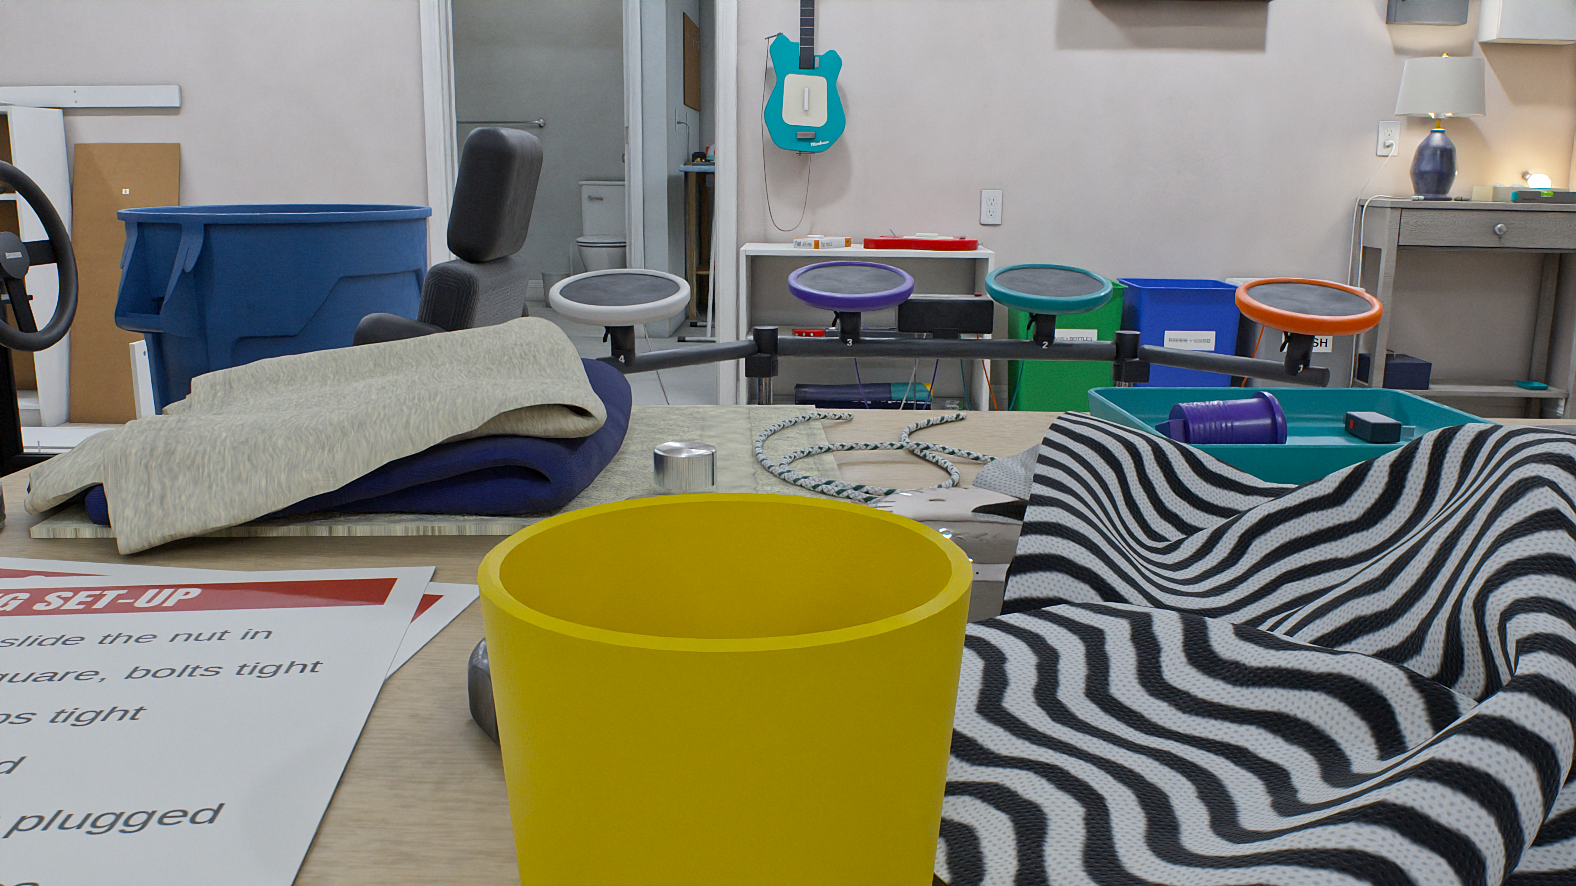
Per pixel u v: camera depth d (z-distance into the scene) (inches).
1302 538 14.13
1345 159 163.18
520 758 6.61
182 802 10.07
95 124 165.34
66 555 16.58
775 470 20.60
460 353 23.21
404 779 10.66
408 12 161.55
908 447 22.73
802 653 5.92
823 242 155.65
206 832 9.62
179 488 16.86
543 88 310.04
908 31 160.89
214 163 166.18
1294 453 20.18
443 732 11.56
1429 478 12.87
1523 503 10.18
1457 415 23.26
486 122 309.17
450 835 9.77
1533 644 8.63
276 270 92.61
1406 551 11.52
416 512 18.32
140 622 14.03
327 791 10.30
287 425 17.63
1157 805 9.12
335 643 13.51
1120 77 161.57
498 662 6.60
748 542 8.53
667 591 8.48
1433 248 154.98
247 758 10.85
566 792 6.35
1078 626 12.27
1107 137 163.23
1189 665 11.18
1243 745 10.07
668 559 8.46
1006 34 160.72
